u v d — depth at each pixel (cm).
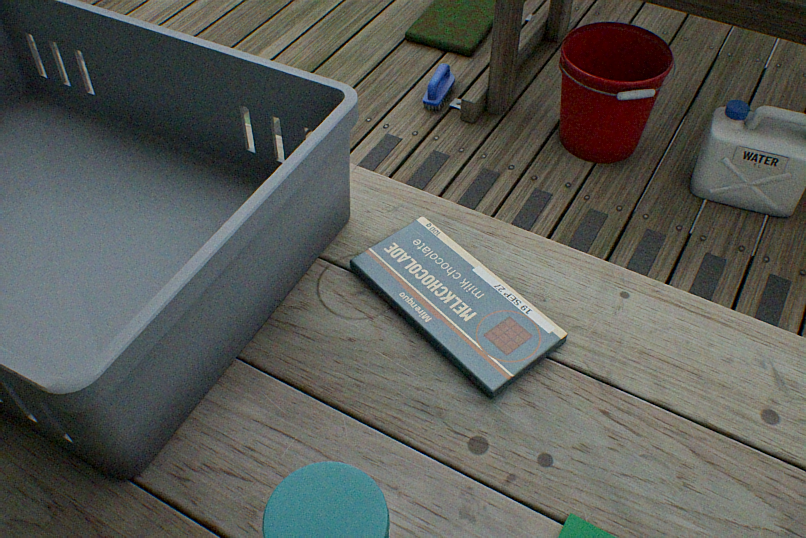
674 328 57.2
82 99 73.3
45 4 66.7
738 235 181.9
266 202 49.5
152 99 68.1
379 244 61.6
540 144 204.3
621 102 182.6
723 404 52.8
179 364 48.5
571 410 52.6
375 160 200.0
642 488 48.8
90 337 56.3
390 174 197.0
